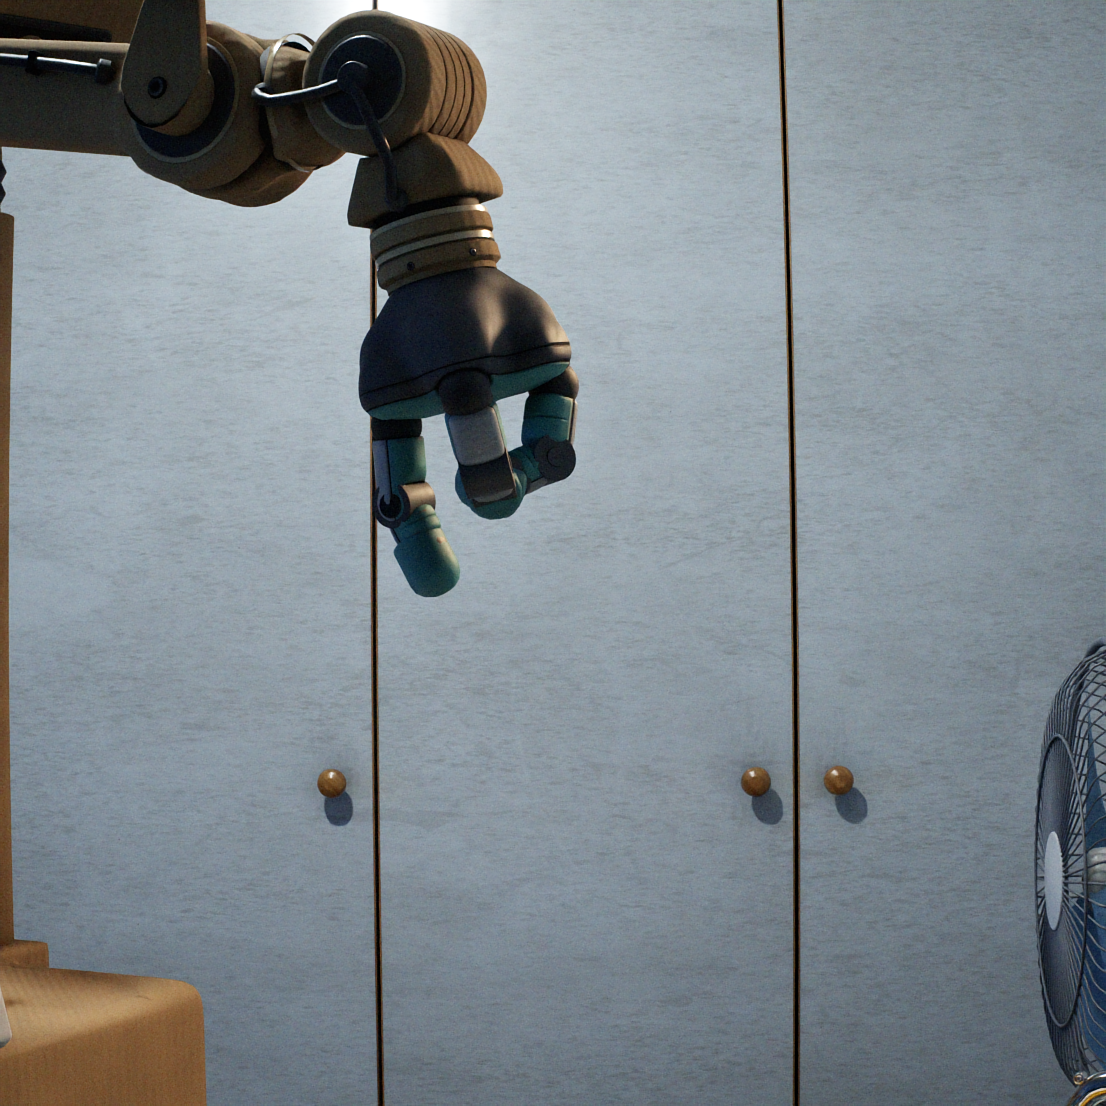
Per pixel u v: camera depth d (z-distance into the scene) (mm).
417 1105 2359
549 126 2415
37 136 1018
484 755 2377
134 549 2422
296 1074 2372
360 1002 2371
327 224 2428
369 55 937
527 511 2390
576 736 2371
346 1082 2367
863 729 2347
